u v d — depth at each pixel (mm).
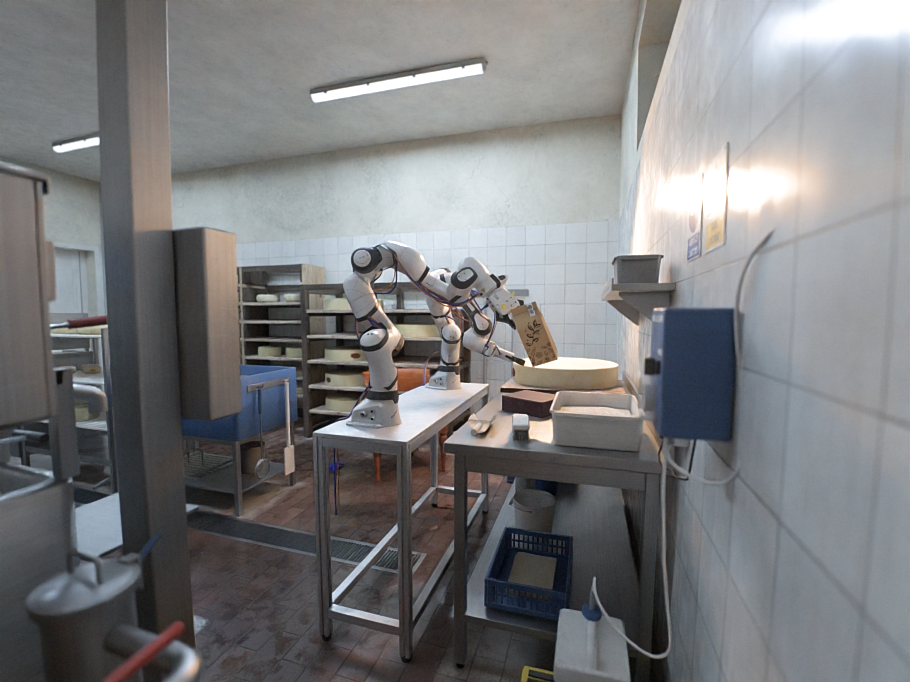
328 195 4947
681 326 812
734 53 824
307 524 2590
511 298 1716
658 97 1772
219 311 1008
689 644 1057
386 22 2711
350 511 2767
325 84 3459
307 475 3384
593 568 1777
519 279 4358
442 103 3788
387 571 2117
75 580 651
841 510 451
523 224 4306
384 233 4769
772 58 647
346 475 3389
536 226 4270
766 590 629
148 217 924
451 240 4543
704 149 1044
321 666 1530
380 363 1648
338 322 4921
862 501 417
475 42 2919
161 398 964
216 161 5198
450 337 2417
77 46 2886
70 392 898
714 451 915
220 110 3883
